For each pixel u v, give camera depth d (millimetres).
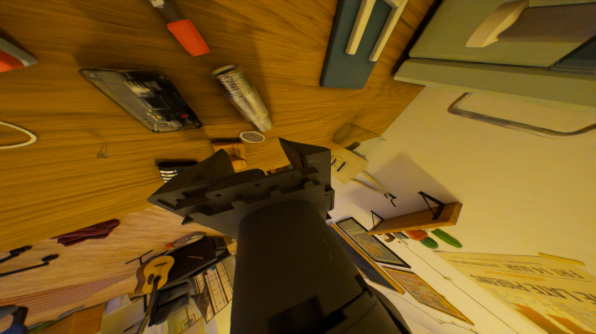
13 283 1009
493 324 667
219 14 92
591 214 317
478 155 406
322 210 99
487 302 631
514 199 397
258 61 126
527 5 84
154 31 84
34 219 131
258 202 66
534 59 146
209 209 64
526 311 525
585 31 76
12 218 121
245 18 100
